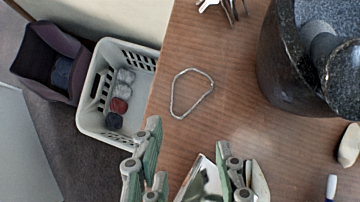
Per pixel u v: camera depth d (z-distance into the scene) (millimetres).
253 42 342
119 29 899
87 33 1060
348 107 108
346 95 107
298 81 188
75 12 853
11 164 871
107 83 1200
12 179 835
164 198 209
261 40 247
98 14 815
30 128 1144
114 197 1125
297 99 211
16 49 1265
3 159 836
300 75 181
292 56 183
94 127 1021
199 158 303
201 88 337
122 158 1148
